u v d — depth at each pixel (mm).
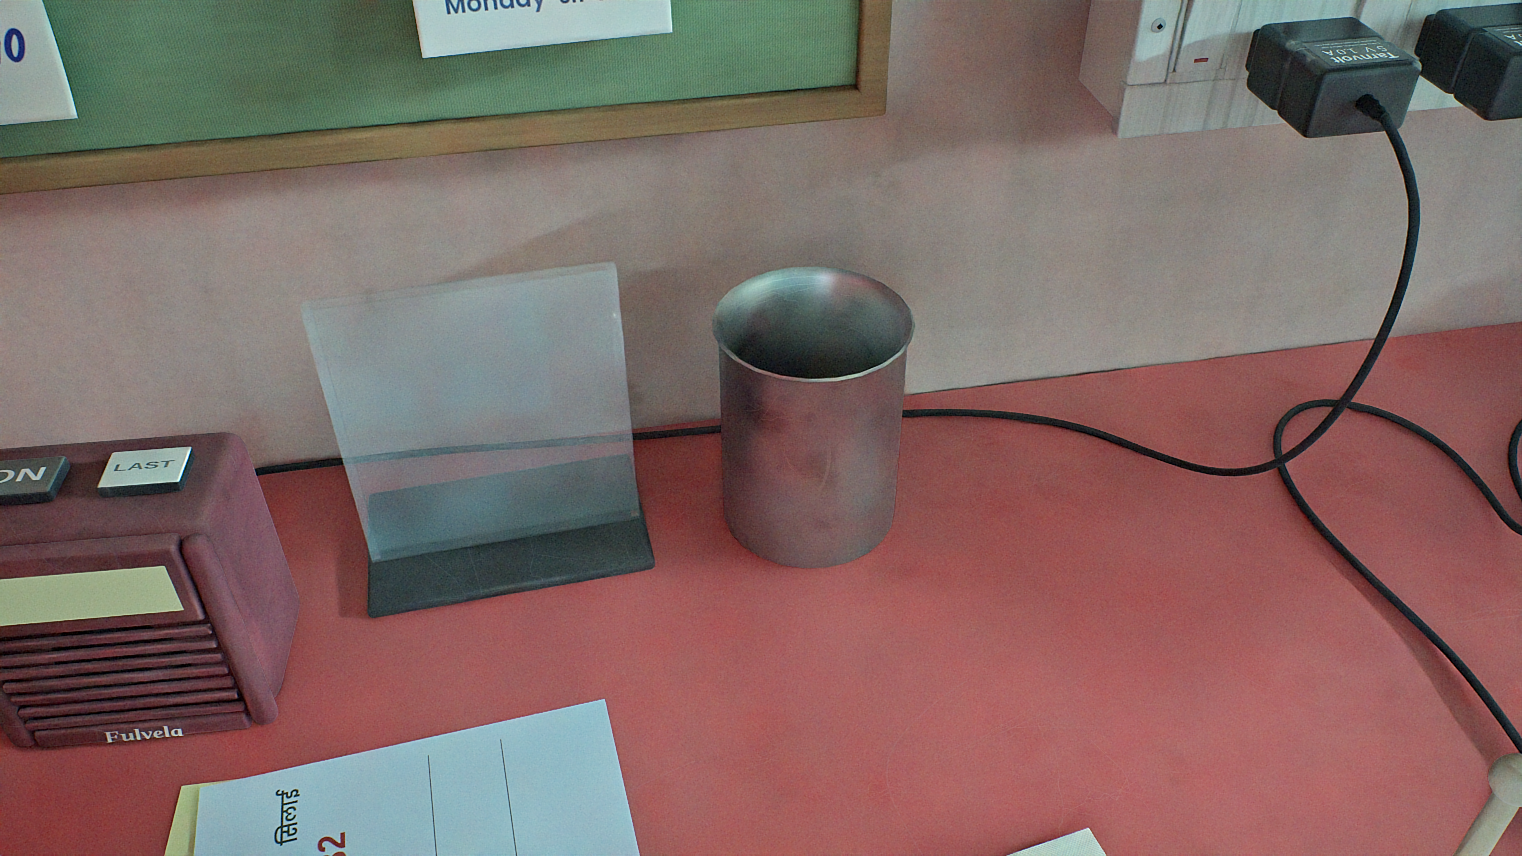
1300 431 562
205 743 436
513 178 485
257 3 416
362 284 502
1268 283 587
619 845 402
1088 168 529
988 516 521
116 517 391
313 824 409
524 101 454
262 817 411
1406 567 496
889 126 500
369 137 448
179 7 412
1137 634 470
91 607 392
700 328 545
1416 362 602
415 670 460
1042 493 532
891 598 486
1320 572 494
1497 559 499
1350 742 432
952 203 528
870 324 496
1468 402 577
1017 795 416
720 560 502
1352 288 599
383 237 490
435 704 448
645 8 426
